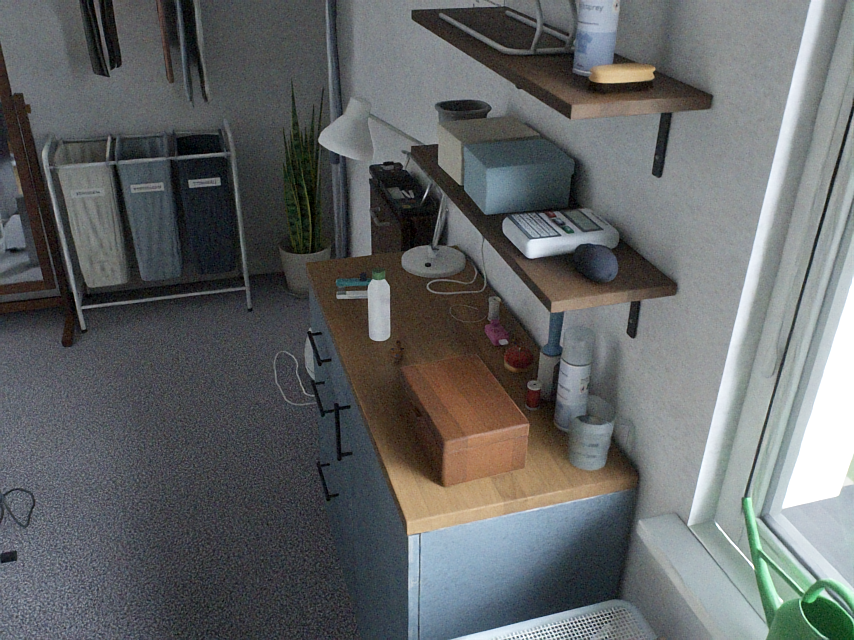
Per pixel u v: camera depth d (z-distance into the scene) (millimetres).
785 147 1002
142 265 3527
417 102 2480
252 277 4030
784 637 1018
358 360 1726
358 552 1924
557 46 1367
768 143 1011
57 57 3339
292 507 2617
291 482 2721
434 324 1862
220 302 3802
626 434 1472
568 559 1472
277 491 2682
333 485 2224
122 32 3364
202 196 3447
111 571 2375
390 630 1628
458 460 1360
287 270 3807
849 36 924
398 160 2798
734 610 1164
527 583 1471
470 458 1368
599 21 1142
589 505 1417
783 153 1006
